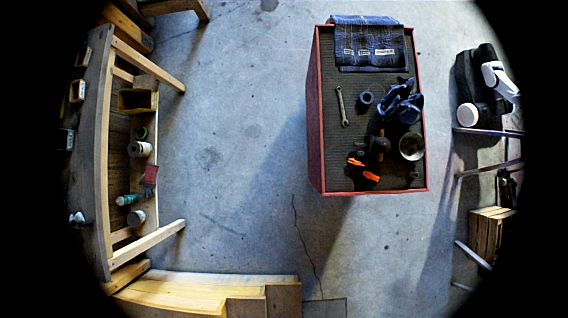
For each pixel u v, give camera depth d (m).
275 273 1.653
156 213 1.397
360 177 0.841
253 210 1.685
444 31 1.752
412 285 1.626
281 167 1.702
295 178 1.695
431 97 1.717
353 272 1.643
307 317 1.621
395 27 0.845
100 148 0.857
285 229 1.673
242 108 1.735
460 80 1.622
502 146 1.681
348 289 1.635
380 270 1.640
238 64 1.757
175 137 1.729
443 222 1.654
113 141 1.495
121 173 1.571
